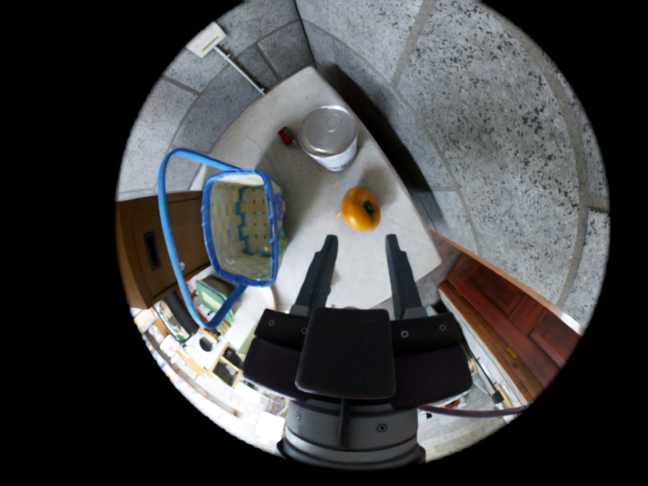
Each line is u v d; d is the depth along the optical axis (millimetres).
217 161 122
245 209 266
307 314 78
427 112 181
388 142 405
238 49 114
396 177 285
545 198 73
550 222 73
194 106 160
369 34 111
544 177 66
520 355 258
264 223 287
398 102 223
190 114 168
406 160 379
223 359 1133
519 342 326
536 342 222
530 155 72
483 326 647
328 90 239
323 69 362
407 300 87
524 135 67
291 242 298
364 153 272
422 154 285
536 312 341
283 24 117
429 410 139
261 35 117
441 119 166
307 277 107
